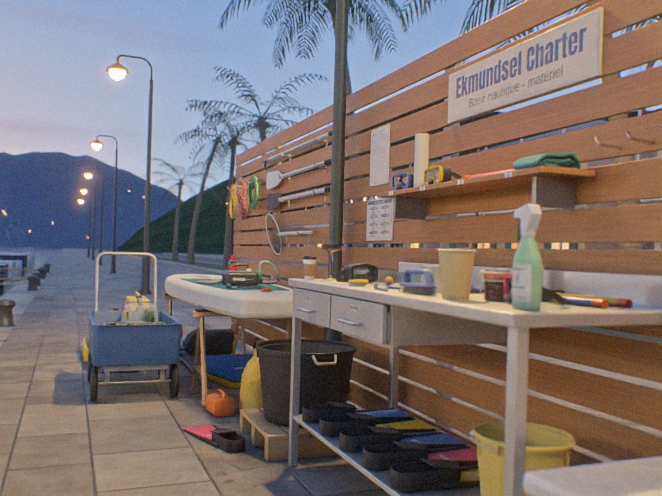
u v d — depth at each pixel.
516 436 1.561
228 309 3.963
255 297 3.856
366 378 3.734
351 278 2.759
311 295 2.821
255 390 4.017
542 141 2.393
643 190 1.965
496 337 2.328
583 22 2.202
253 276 4.719
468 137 2.841
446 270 1.938
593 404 2.127
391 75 3.547
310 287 2.830
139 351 4.214
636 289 1.936
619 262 2.043
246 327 6.254
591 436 2.131
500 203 2.617
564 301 1.762
